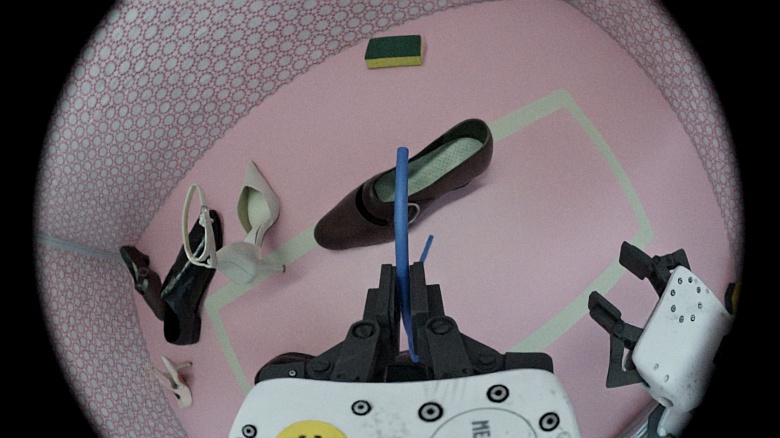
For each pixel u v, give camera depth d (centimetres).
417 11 41.2
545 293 29.9
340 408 5.6
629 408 19.8
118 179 31.5
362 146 39.2
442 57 39.9
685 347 5.6
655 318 9.7
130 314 43.8
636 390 20.5
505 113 35.6
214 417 36.1
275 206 38.4
